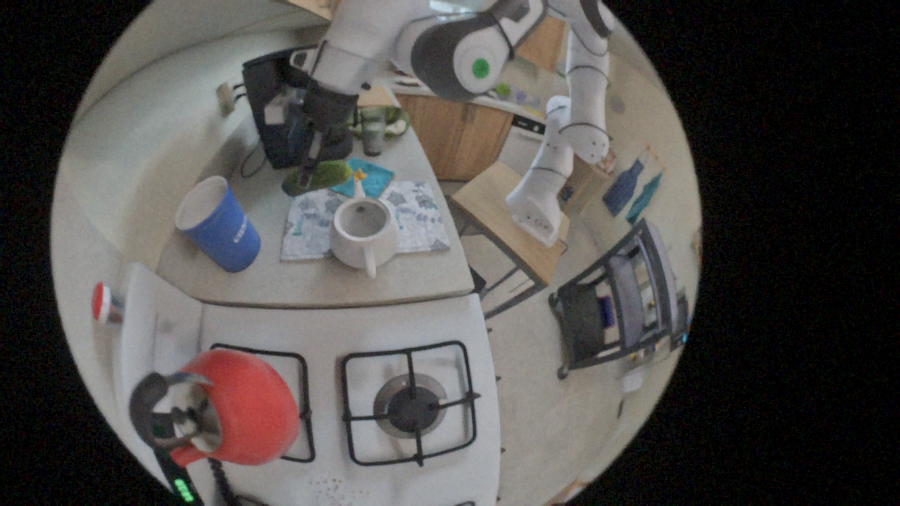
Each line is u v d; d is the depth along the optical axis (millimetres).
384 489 150
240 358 201
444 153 1529
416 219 439
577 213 1812
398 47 173
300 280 359
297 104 228
